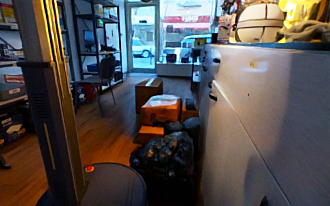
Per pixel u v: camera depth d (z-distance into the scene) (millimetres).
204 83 1935
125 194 888
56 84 643
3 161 1439
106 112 2627
